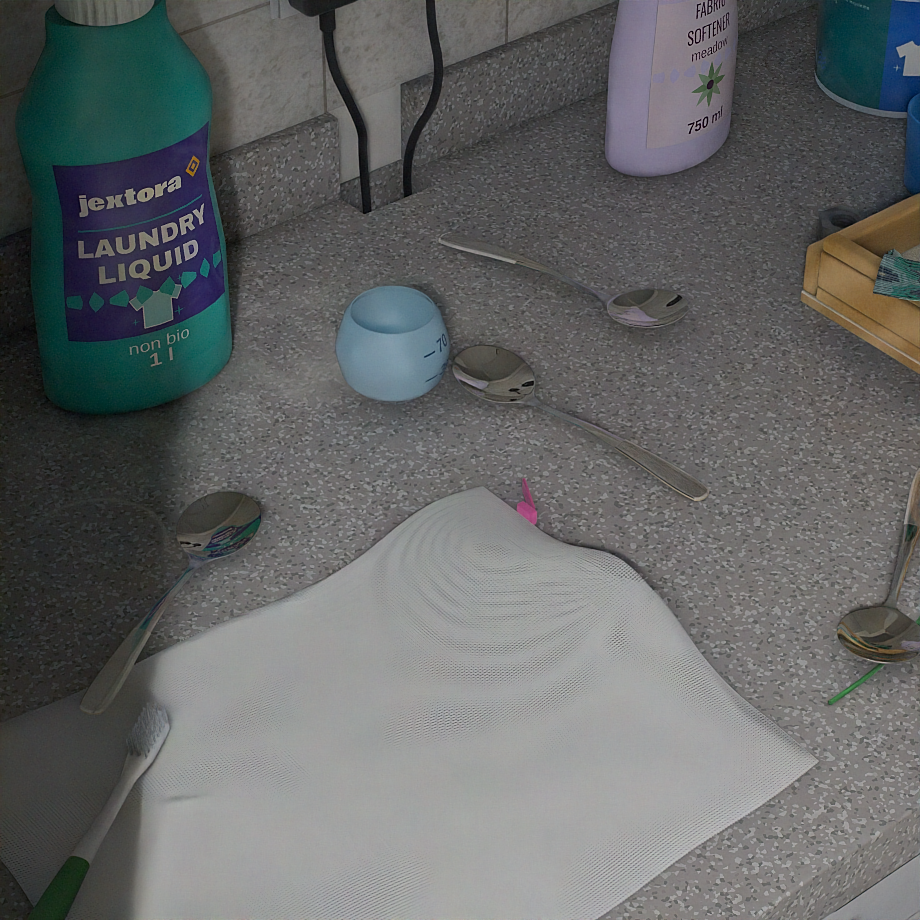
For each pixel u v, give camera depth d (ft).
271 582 4.112
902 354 4.498
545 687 3.903
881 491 4.320
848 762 3.779
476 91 5.196
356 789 3.721
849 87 5.377
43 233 4.254
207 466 4.365
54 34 4.053
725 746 3.800
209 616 4.042
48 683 3.910
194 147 4.249
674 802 3.703
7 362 4.617
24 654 3.965
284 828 3.654
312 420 4.477
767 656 3.972
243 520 4.213
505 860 3.608
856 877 3.685
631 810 3.692
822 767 3.770
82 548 4.180
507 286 4.835
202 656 3.958
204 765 3.753
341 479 4.337
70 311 4.321
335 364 4.619
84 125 4.099
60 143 4.110
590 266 4.895
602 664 3.945
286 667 3.938
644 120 5.064
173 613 4.047
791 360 4.638
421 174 5.178
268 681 3.911
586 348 4.666
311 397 4.534
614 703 3.875
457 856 3.612
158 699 3.877
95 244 4.246
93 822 3.617
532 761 3.773
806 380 4.587
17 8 4.366
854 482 4.340
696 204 5.085
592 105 5.416
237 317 4.742
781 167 5.207
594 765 3.767
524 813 3.685
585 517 4.256
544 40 5.256
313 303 4.783
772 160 5.230
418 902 3.541
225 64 4.750
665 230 5.004
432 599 4.050
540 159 5.228
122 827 3.656
